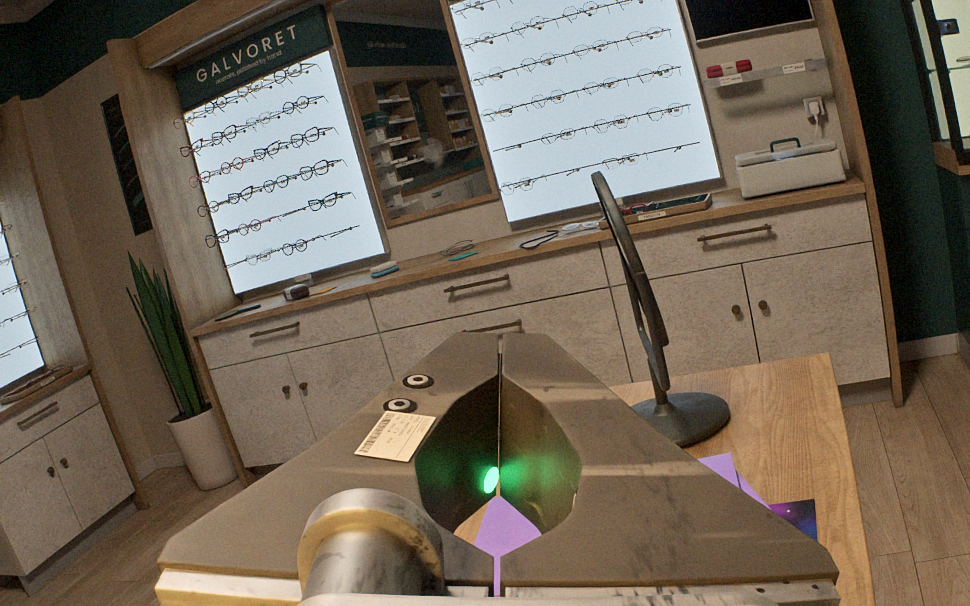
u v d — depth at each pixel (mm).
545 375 143
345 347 2987
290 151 3125
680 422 884
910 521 1842
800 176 2346
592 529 100
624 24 2603
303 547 83
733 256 2472
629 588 91
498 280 2675
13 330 3193
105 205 3576
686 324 2596
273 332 3058
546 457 135
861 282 2379
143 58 2935
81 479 3143
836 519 637
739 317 2537
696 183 2791
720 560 94
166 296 3414
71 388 3163
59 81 3402
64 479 3047
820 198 2299
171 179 3117
